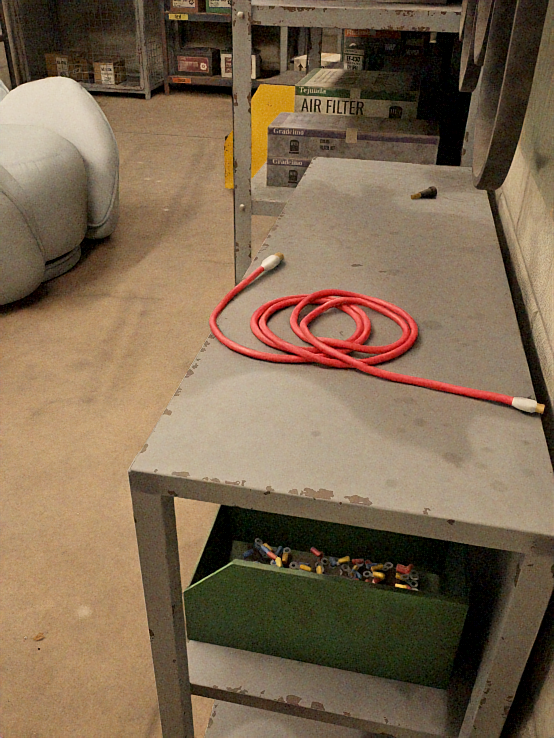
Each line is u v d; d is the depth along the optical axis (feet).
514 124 1.062
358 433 1.643
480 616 2.164
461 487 1.481
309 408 1.731
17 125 6.987
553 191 1.878
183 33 16.739
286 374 1.870
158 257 7.599
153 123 13.600
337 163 3.792
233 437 1.621
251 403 1.746
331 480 1.494
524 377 1.876
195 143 12.215
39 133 6.729
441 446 1.604
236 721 2.812
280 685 2.069
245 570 1.963
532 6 0.975
